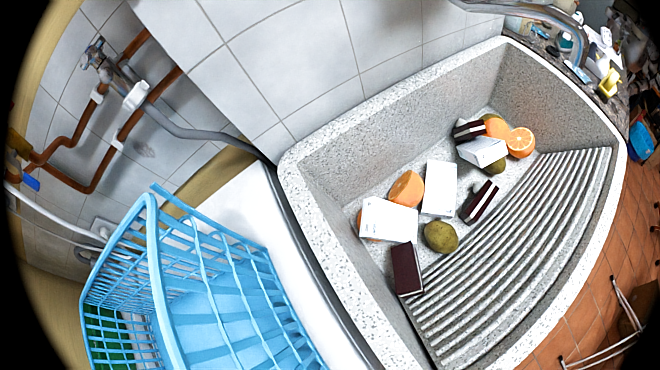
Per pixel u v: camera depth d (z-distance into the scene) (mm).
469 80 414
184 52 150
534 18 109
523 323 151
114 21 92
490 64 408
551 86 311
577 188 235
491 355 143
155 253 96
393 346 179
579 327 377
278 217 329
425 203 476
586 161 244
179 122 276
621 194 543
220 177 437
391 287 433
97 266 115
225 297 277
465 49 373
